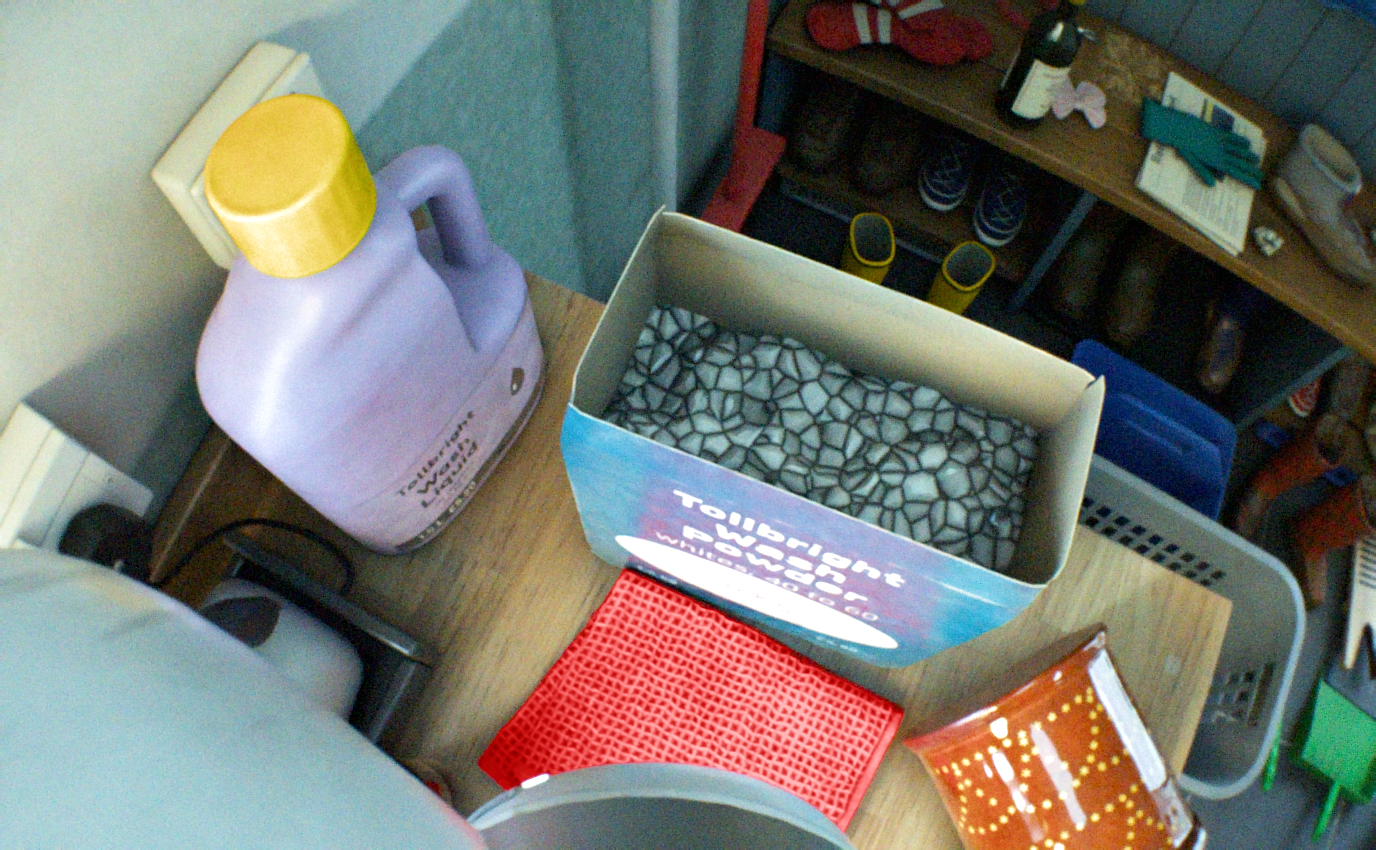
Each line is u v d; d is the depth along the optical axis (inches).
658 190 34.79
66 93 11.03
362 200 12.35
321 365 13.47
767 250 13.47
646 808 3.78
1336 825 50.58
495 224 29.70
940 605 13.75
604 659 19.83
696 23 39.29
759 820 3.83
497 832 3.77
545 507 21.44
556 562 21.00
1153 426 61.12
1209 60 49.74
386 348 14.12
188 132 13.97
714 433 15.88
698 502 13.67
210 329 13.78
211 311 17.47
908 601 14.21
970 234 60.92
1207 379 60.65
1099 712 15.47
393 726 18.62
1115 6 50.53
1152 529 50.40
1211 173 46.83
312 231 11.71
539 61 26.80
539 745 19.08
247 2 14.00
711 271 15.16
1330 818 50.77
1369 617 54.62
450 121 23.58
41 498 12.42
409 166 14.45
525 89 26.89
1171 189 46.17
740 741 19.28
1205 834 14.94
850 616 16.52
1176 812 14.96
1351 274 44.52
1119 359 58.06
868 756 19.17
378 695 19.57
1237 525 57.12
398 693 18.34
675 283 16.02
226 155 11.42
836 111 60.36
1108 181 46.74
